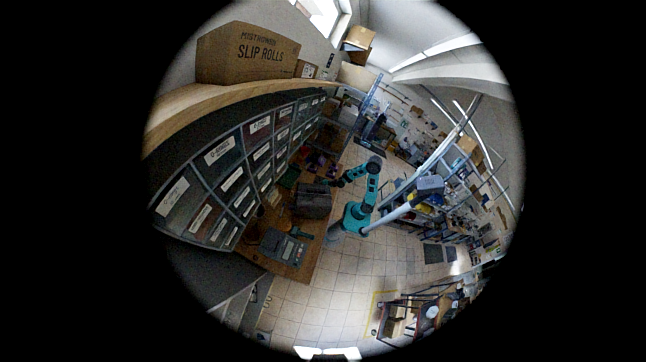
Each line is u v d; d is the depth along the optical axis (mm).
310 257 630
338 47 790
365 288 1057
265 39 102
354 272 1233
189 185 109
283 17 171
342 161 2973
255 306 274
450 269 1351
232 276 180
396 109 3862
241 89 109
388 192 2773
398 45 1013
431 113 3442
